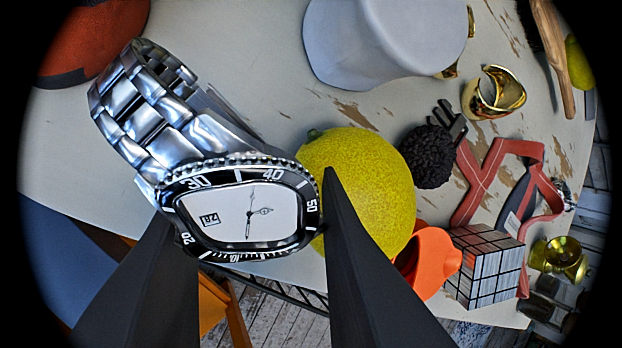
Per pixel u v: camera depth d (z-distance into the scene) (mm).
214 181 58
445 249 206
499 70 245
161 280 64
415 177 203
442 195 253
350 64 137
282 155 65
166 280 67
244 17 148
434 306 283
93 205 130
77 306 442
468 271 214
